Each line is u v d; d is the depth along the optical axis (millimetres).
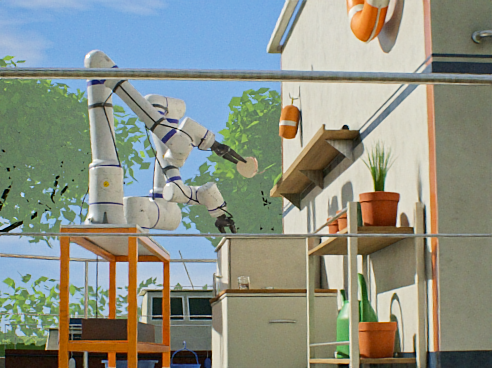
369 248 4182
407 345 3816
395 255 4014
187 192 6173
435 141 3487
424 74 2475
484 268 3444
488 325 3420
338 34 5206
